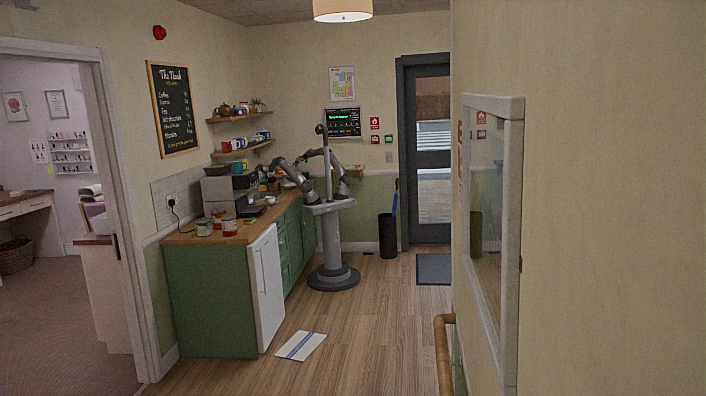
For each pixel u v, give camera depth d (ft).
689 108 0.813
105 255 10.521
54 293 15.033
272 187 15.121
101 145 8.644
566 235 1.484
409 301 12.909
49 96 17.300
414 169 16.965
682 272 0.846
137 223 9.250
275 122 16.391
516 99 1.983
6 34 6.501
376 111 15.817
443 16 14.803
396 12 14.749
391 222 15.912
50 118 17.496
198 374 10.081
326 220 13.936
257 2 11.941
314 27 15.422
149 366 9.781
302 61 15.746
